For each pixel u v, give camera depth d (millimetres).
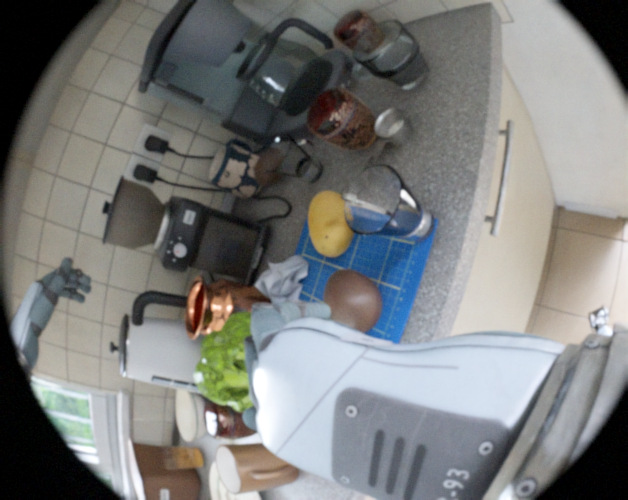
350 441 57
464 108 298
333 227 343
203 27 312
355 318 274
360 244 363
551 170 696
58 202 443
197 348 470
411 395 54
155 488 430
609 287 661
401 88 385
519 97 468
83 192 484
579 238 799
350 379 63
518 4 259
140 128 544
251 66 397
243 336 303
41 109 313
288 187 534
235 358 298
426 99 345
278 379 73
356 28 384
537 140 585
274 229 529
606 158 474
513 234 499
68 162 444
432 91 340
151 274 622
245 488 262
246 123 542
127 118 518
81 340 506
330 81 449
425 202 312
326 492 279
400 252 316
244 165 567
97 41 402
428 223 280
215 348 298
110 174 521
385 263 327
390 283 315
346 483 58
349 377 64
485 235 398
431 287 280
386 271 323
